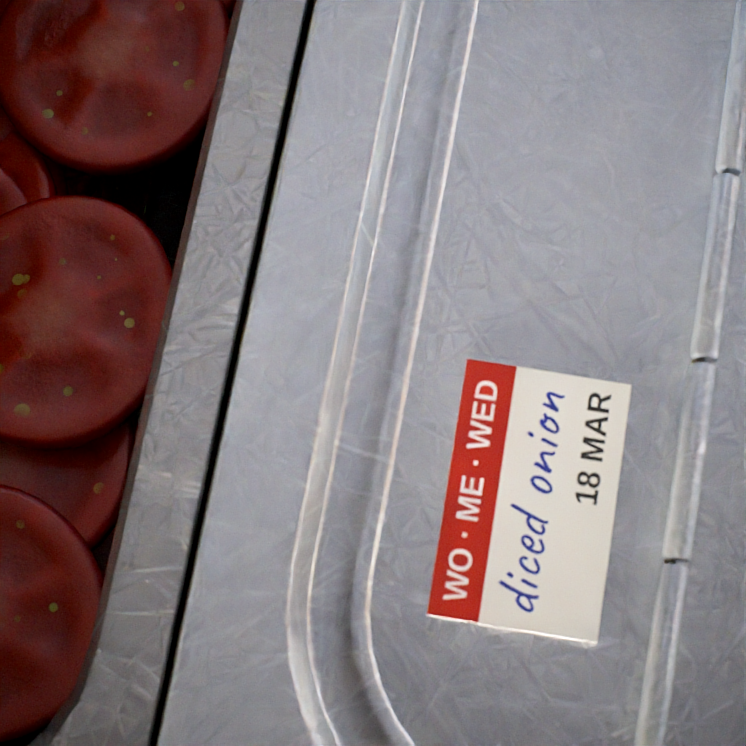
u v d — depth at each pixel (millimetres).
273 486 323
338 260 335
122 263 406
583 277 339
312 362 329
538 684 318
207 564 319
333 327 331
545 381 332
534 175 345
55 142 413
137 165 412
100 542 400
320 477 326
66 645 382
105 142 413
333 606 322
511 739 315
